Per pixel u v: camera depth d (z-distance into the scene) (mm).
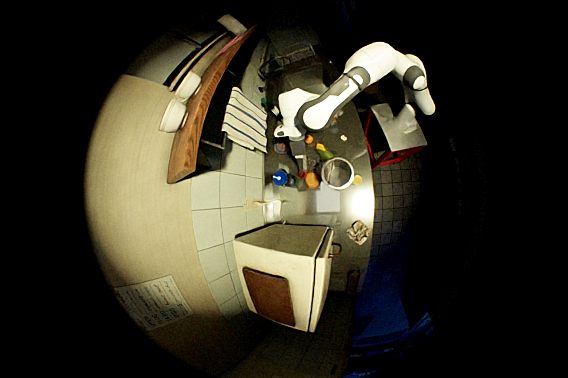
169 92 172
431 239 662
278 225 669
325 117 262
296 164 695
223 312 296
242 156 558
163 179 228
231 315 323
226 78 348
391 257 966
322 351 253
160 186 218
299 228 585
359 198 534
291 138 446
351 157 556
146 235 152
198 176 347
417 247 780
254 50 541
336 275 552
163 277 155
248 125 410
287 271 305
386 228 1054
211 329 191
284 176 568
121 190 88
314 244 366
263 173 688
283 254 315
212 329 195
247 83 549
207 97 156
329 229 538
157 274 141
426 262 626
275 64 836
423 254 675
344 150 572
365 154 521
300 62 699
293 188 698
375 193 1150
